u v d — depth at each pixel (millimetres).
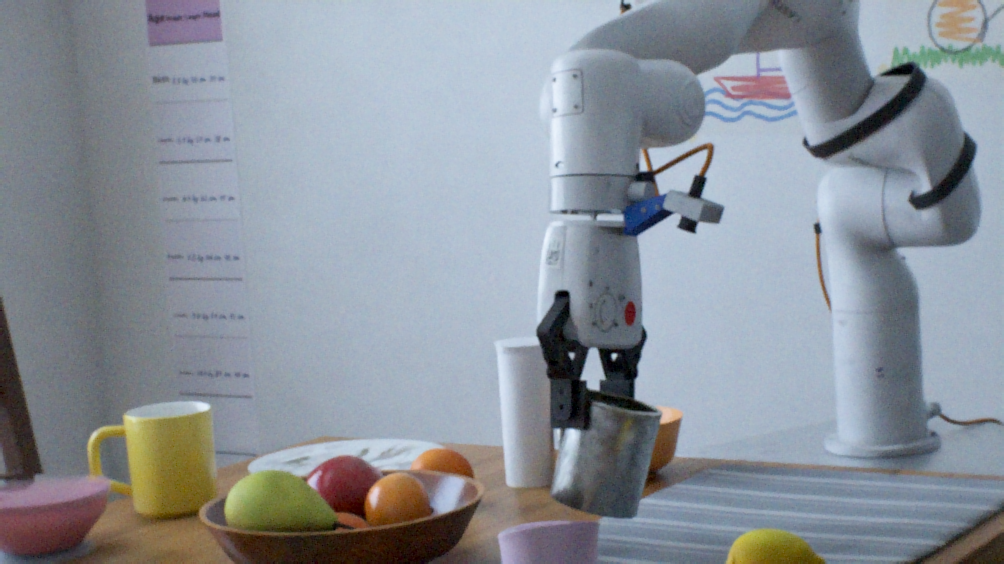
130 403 4146
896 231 2271
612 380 1797
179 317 4045
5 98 3952
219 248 3968
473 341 3683
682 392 3471
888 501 1856
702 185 1711
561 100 1750
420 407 3765
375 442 2236
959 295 3190
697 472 2039
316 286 3855
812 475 1976
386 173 3736
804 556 1553
